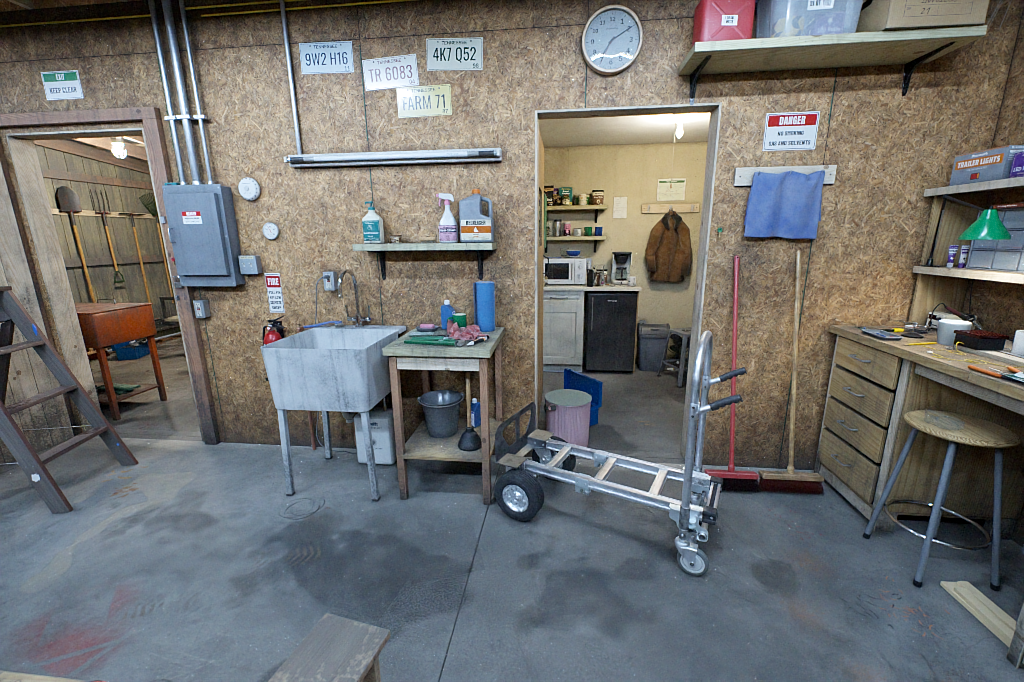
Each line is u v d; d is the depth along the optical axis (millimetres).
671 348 4705
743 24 1951
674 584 1773
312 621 1619
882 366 2008
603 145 4468
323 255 2653
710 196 2338
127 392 3623
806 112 2188
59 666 1456
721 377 1956
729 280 2419
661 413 3478
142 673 1431
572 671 1423
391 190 2515
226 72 2466
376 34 2331
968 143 2141
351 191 2543
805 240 2327
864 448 2118
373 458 2313
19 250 2791
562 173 4577
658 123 3623
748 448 2632
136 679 1412
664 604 1677
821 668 1424
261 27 2389
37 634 1578
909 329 2220
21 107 2652
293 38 2383
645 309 4808
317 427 2941
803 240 2328
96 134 2701
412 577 1824
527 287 2556
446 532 2100
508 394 2728
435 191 2488
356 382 2175
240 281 2708
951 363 1662
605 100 2280
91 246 5403
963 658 1452
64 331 3034
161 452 2925
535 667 1437
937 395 1882
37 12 2508
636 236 4639
